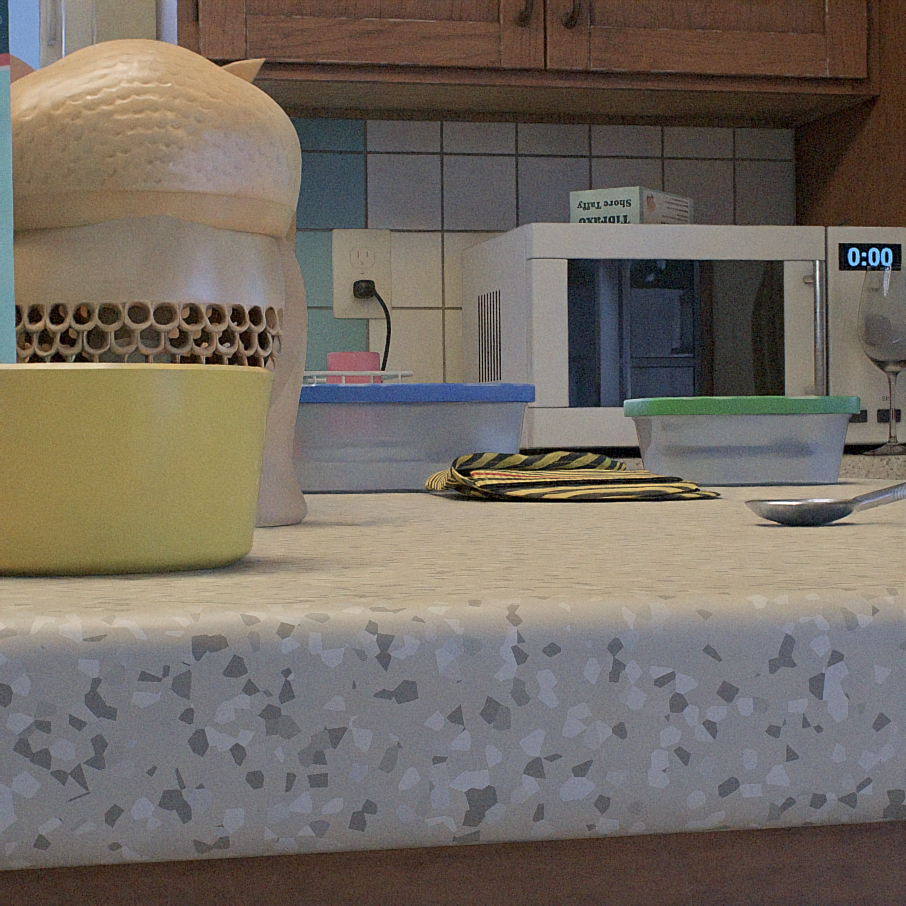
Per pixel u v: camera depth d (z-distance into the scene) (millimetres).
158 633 318
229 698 319
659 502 820
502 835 331
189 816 317
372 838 325
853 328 2589
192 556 416
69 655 314
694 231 2543
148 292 609
